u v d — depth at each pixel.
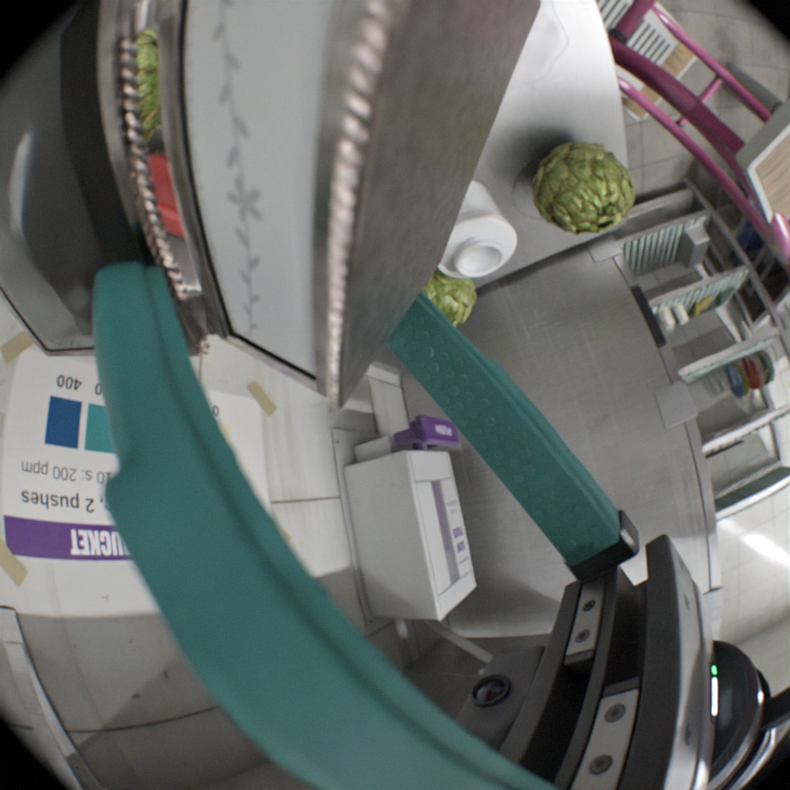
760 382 0.955
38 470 0.117
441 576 0.344
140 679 0.117
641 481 0.382
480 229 0.306
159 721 0.104
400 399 0.628
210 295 0.050
